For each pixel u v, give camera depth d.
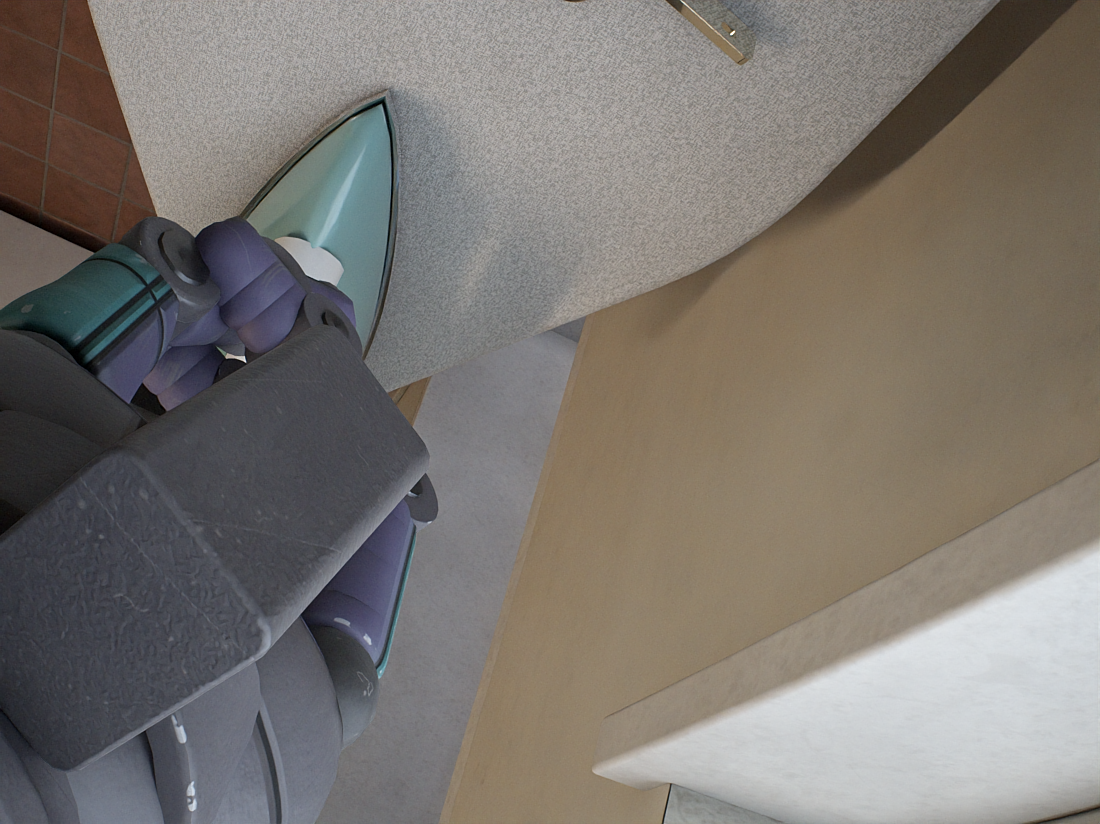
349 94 0.576
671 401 0.793
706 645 0.581
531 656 0.834
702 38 0.498
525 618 0.889
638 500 0.769
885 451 0.499
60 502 0.065
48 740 0.070
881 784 0.489
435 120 0.577
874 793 0.500
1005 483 0.408
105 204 2.182
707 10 0.472
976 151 0.533
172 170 0.656
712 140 0.544
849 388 0.557
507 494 1.976
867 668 0.398
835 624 0.417
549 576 0.879
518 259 0.648
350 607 0.116
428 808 1.688
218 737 0.085
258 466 0.072
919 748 0.447
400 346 0.744
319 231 0.567
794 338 0.644
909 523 0.457
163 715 0.068
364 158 0.564
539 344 2.138
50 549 0.066
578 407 1.014
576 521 0.876
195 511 0.064
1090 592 0.324
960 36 0.465
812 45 0.486
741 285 0.762
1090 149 0.441
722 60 0.505
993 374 0.445
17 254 2.177
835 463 0.538
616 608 0.720
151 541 0.064
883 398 0.521
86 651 0.067
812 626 0.432
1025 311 0.441
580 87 0.538
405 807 1.675
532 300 0.674
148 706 0.067
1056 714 0.395
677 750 0.509
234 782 0.089
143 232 0.136
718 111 0.529
